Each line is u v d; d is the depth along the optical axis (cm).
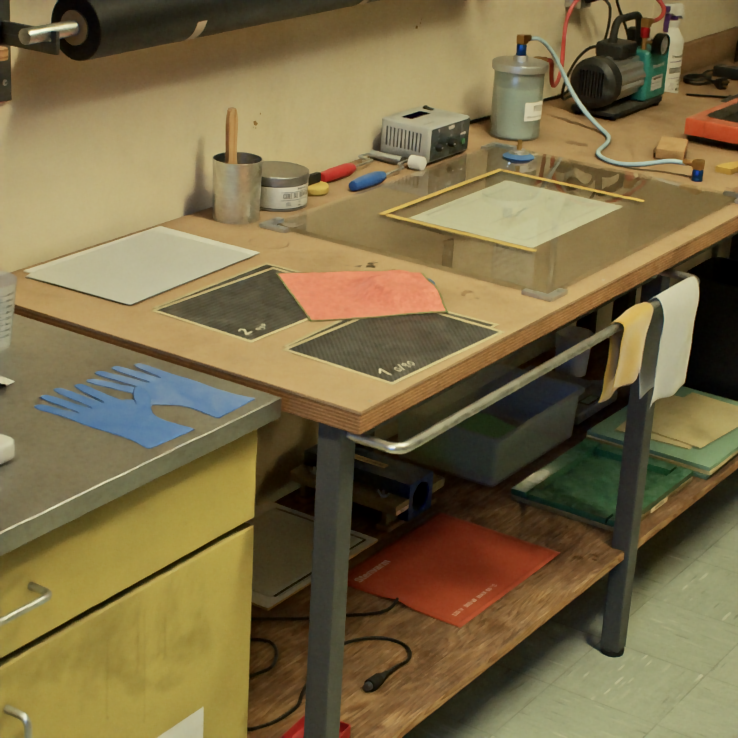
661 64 424.6
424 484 362.7
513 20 409.2
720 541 415.4
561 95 425.1
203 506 242.0
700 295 424.6
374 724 291.7
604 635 363.0
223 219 320.3
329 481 253.5
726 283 440.2
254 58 331.1
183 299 281.0
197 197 327.1
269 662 308.0
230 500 247.2
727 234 341.8
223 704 258.8
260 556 342.7
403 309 280.3
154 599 237.9
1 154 282.2
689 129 394.1
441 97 390.9
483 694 347.5
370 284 286.2
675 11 447.9
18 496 212.9
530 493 371.3
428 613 326.6
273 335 268.5
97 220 305.4
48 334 263.7
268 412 244.1
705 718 343.8
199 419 237.4
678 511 374.8
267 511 361.0
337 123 359.4
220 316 274.6
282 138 344.8
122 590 234.1
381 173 349.5
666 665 361.6
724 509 431.7
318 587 260.3
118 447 227.6
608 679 355.3
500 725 337.6
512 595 335.2
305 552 345.3
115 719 237.2
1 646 213.8
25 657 218.1
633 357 303.6
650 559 404.9
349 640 315.3
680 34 451.7
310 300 283.1
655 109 424.9
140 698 240.9
